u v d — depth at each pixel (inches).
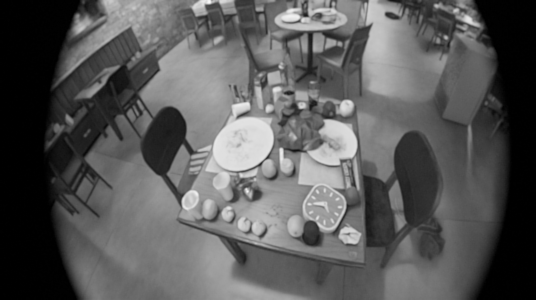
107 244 56.80
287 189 31.45
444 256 45.00
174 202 66.81
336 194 28.84
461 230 48.15
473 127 74.87
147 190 71.17
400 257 47.92
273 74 116.90
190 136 88.73
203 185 33.45
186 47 174.42
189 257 54.15
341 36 101.80
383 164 68.33
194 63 144.22
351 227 25.65
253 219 28.76
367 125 81.86
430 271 43.63
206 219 29.33
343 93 98.29
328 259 24.13
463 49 61.22
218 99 105.82
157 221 62.31
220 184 30.61
